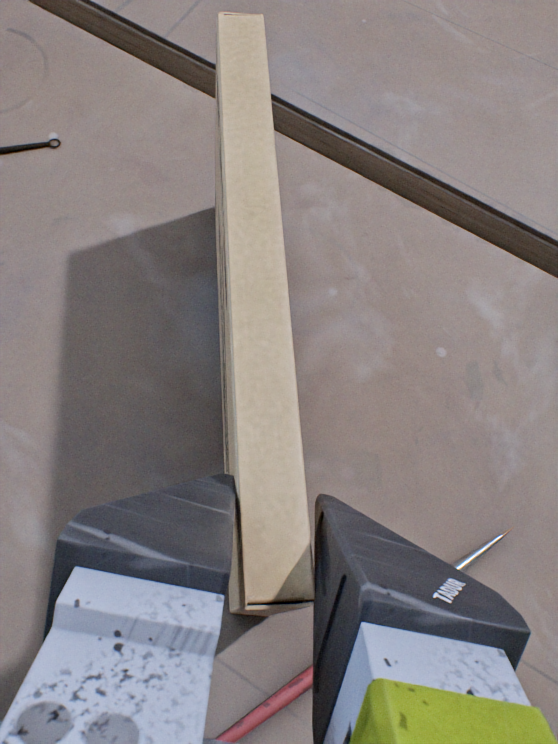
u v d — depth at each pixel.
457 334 0.270
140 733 0.069
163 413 0.242
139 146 0.296
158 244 0.274
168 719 0.071
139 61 0.319
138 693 0.073
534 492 0.243
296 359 0.257
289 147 0.305
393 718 0.066
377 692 0.071
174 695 0.074
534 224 0.299
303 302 0.269
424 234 0.290
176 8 0.338
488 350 0.268
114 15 0.334
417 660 0.084
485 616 0.091
